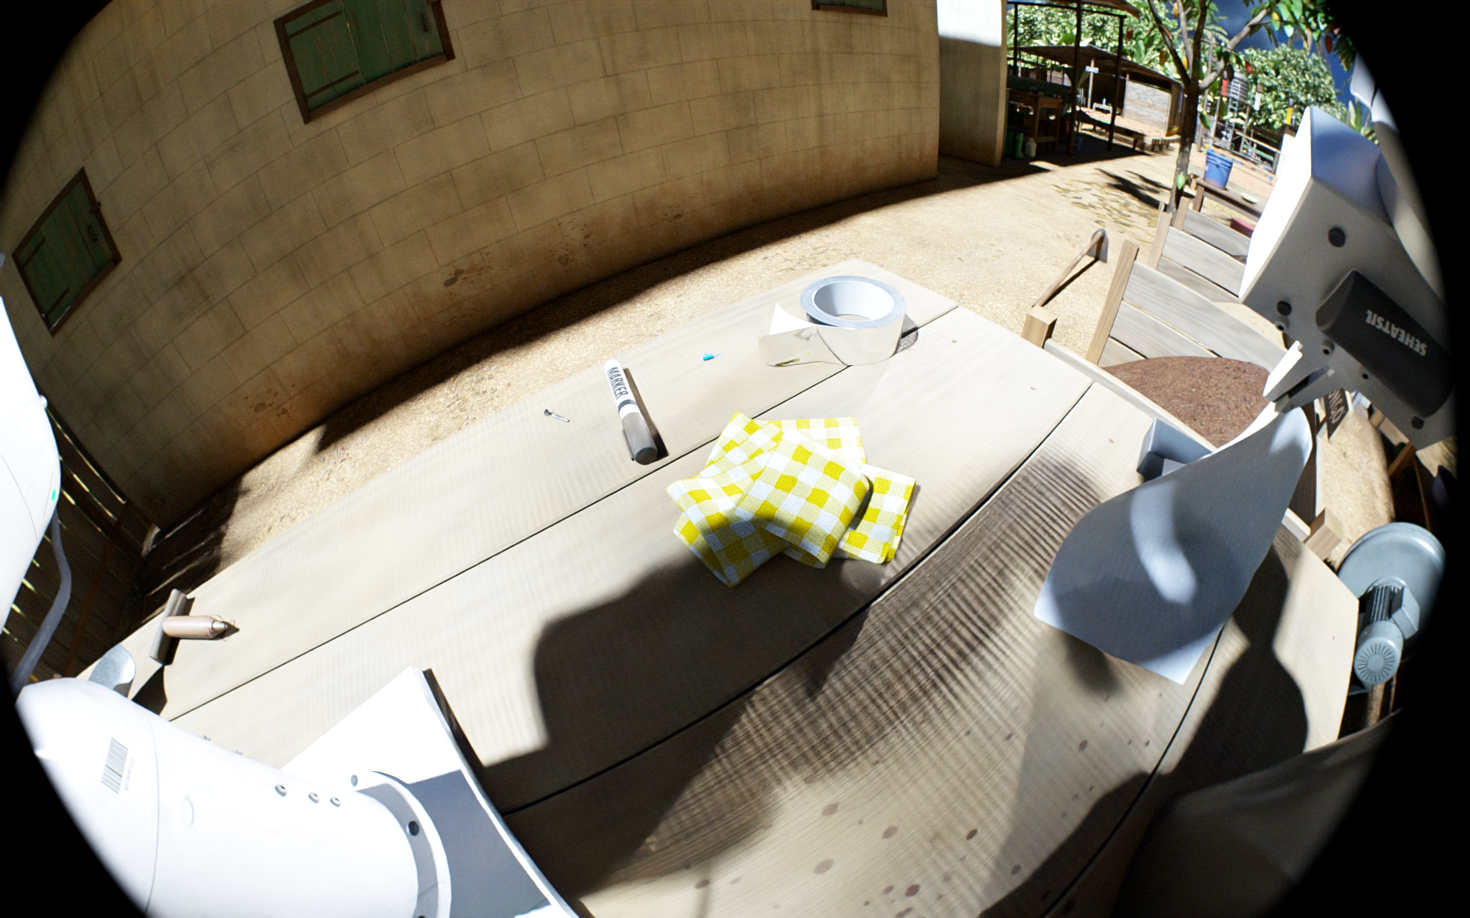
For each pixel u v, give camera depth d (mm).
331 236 1631
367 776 166
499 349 2199
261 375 1708
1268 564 166
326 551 323
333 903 76
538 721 215
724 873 148
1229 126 9796
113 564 1094
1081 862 106
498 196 2018
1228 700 125
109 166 629
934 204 2998
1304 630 118
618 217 2436
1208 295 1317
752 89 2339
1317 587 130
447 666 242
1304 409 569
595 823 171
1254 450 148
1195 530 185
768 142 2613
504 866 143
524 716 217
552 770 193
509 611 270
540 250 2307
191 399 1467
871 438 337
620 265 2616
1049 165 4133
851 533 271
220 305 1401
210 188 1104
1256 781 55
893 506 277
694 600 263
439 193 1842
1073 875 103
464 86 1602
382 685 231
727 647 238
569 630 257
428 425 1816
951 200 3060
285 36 949
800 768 183
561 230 2306
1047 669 188
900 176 3340
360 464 1696
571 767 194
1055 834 123
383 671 238
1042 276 2048
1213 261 1224
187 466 1570
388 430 1847
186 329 1312
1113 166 4442
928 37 2619
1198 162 3965
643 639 248
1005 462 298
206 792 59
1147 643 169
